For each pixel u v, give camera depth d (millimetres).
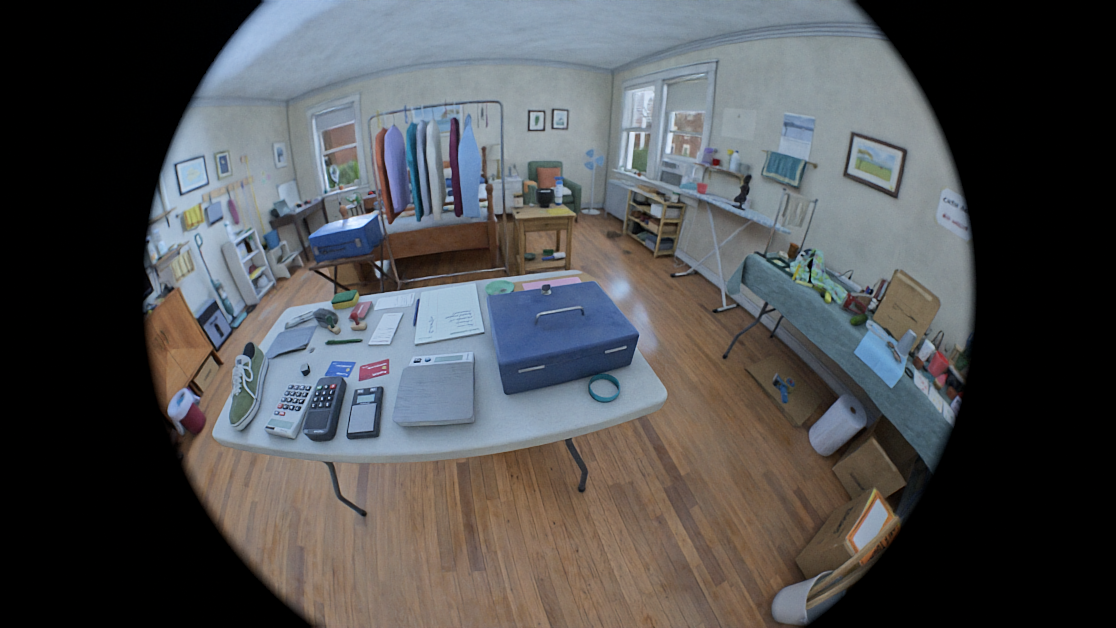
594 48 2440
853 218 995
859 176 864
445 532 708
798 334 1544
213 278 1215
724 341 1731
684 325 1893
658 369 1523
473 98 3119
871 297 681
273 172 2119
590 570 623
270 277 2062
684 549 653
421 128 1355
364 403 434
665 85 2464
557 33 2029
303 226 3051
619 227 3806
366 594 379
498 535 733
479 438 427
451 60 2650
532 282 882
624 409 494
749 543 600
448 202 2085
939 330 431
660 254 2924
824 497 640
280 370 459
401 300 778
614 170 3944
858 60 505
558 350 495
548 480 958
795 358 1528
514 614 457
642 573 594
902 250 678
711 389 1369
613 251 3019
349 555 494
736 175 1781
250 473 555
